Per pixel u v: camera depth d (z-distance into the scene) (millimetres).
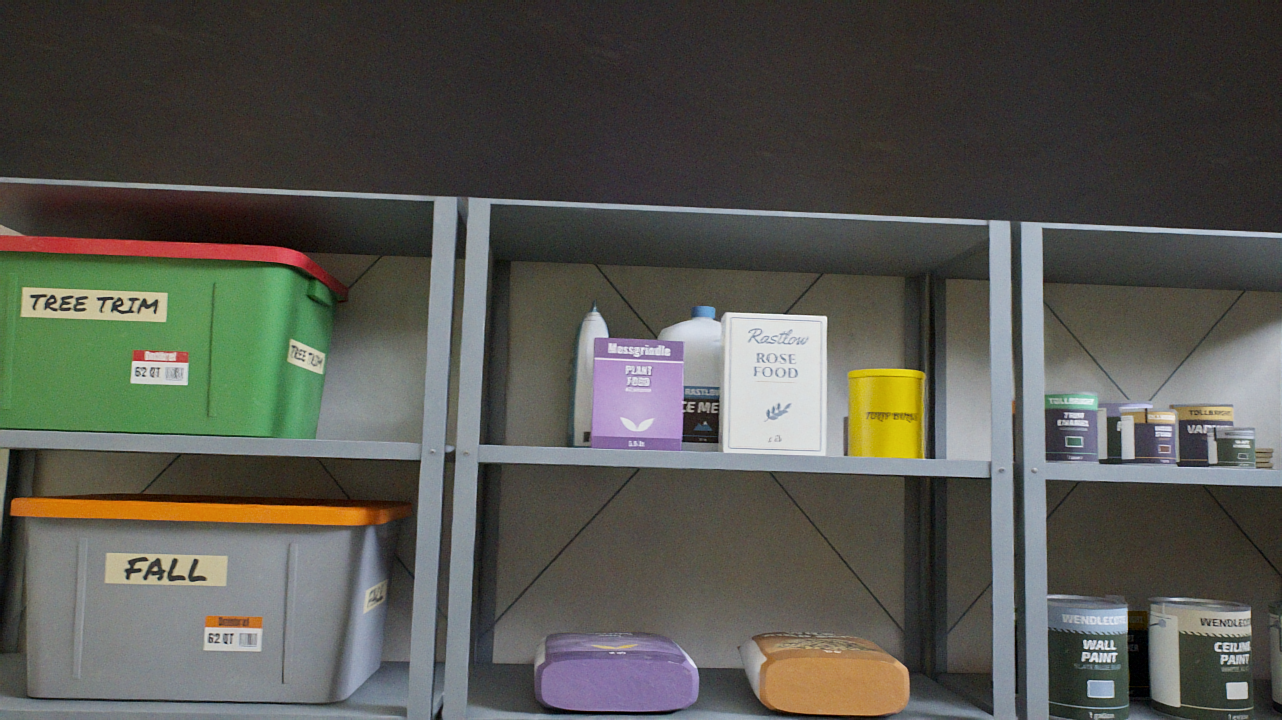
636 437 1659
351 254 2116
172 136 639
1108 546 2134
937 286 2158
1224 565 2143
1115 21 442
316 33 480
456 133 617
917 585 2087
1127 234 1737
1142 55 476
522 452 1622
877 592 2097
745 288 2153
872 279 2170
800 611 2085
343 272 2111
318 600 1629
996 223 1703
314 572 1631
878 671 1638
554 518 2079
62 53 513
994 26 451
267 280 1676
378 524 1765
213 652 1618
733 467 1637
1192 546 2144
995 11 436
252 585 1625
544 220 1763
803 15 446
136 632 1613
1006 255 1698
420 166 687
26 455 2019
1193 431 1881
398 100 564
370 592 1756
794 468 1643
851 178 684
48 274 1656
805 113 565
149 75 538
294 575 1627
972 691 1888
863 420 1740
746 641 1917
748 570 2088
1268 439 2178
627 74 517
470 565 1595
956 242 1832
